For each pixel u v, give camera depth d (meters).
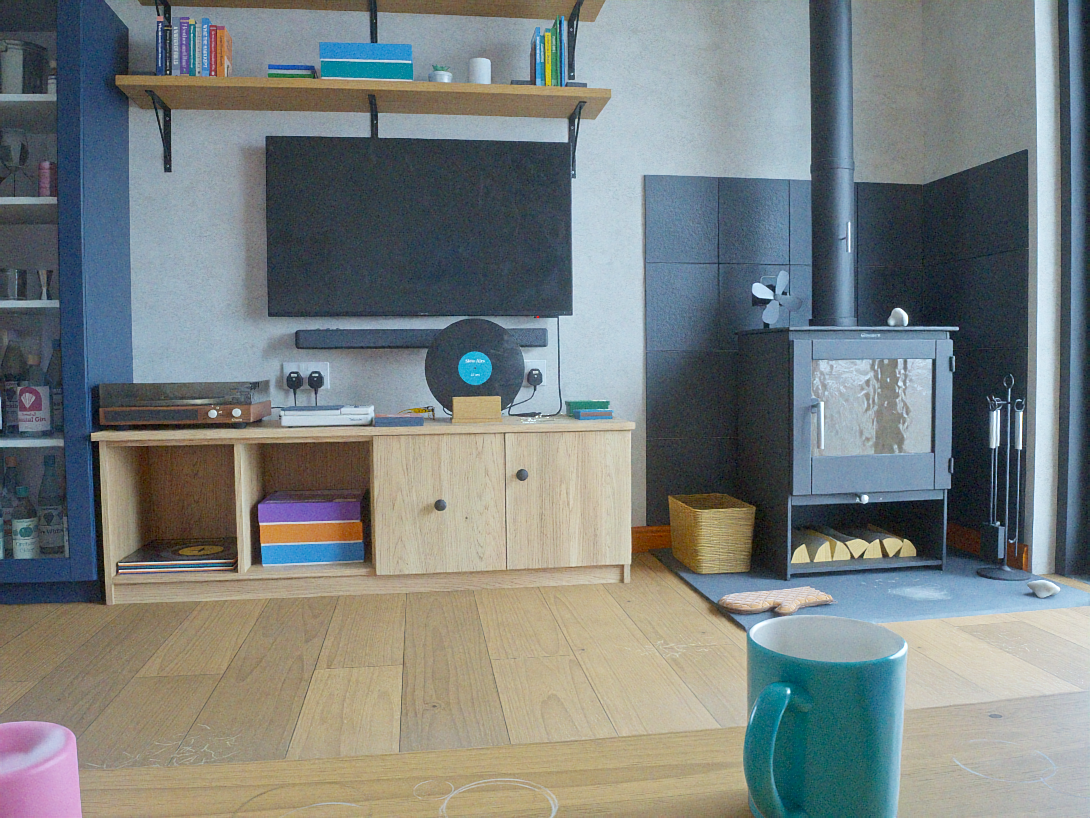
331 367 2.792
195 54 2.495
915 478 2.530
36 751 0.377
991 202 2.698
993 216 2.690
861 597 2.316
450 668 1.849
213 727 1.539
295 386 2.741
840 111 2.651
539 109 2.764
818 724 0.402
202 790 0.471
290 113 2.735
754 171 2.984
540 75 2.637
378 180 2.715
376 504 2.412
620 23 2.887
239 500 2.373
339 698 1.681
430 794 0.470
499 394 2.613
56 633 2.074
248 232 2.732
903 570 2.603
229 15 2.690
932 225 3.024
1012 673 1.755
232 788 0.474
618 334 2.935
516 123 2.849
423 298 2.755
